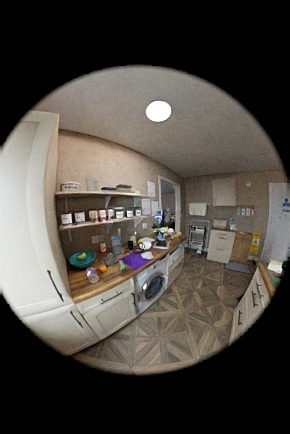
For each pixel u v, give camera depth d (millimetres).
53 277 326
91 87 265
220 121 496
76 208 876
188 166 1875
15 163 176
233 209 1824
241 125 409
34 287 249
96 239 1032
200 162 1582
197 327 601
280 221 758
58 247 551
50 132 245
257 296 286
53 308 291
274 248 861
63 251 792
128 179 1307
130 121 712
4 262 160
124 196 1206
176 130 822
